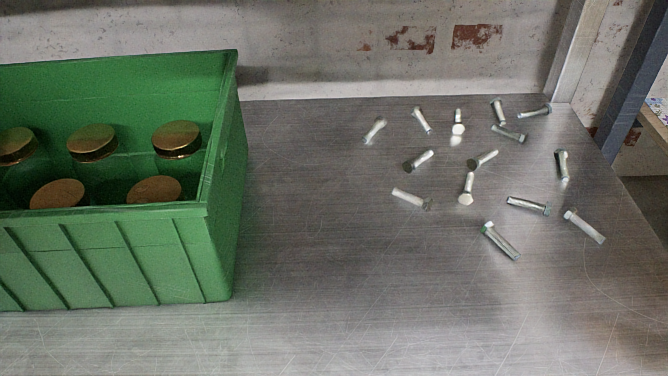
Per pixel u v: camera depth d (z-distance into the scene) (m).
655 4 0.726
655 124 0.809
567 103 0.815
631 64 0.798
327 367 0.479
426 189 0.665
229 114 0.546
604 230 0.604
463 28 0.800
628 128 0.867
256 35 0.802
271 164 0.710
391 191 0.664
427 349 0.491
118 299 0.521
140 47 0.809
